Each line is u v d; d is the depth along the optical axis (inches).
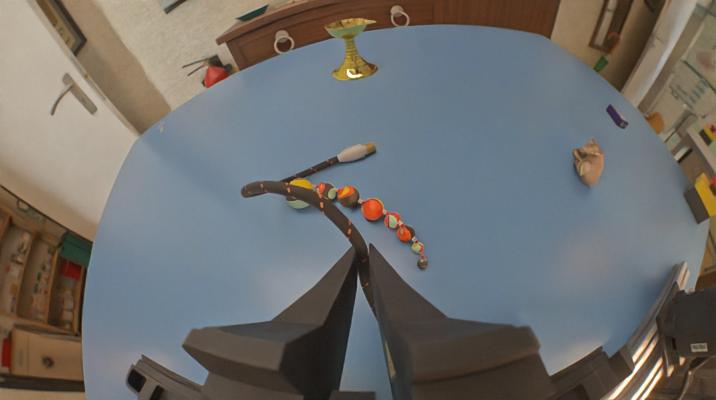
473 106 8.15
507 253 5.12
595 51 27.23
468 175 6.51
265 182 3.81
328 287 2.85
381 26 18.23
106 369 3.95
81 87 8.76
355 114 8.74
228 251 6.49
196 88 26.88
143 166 11.26
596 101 7.83
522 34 13.99
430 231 5.84
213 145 9.73
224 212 7.33
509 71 9.63
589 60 30.80
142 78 19.79
